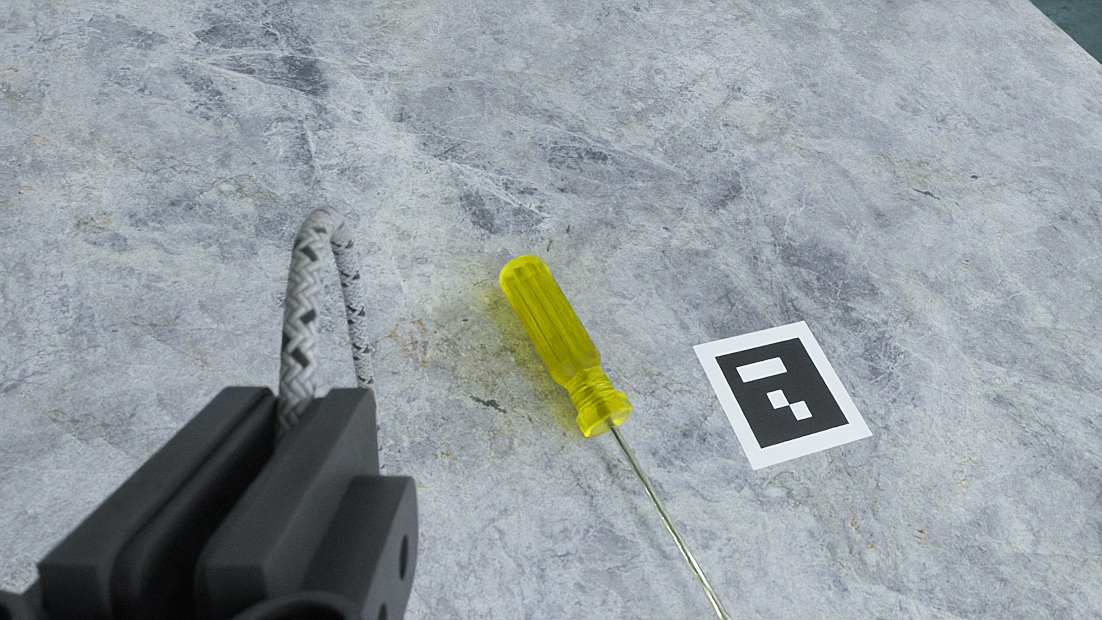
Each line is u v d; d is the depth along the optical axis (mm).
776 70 556
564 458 346
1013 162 536
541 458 344
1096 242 499
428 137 455
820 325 418
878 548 345
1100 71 630
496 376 365
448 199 428
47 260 363
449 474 332
